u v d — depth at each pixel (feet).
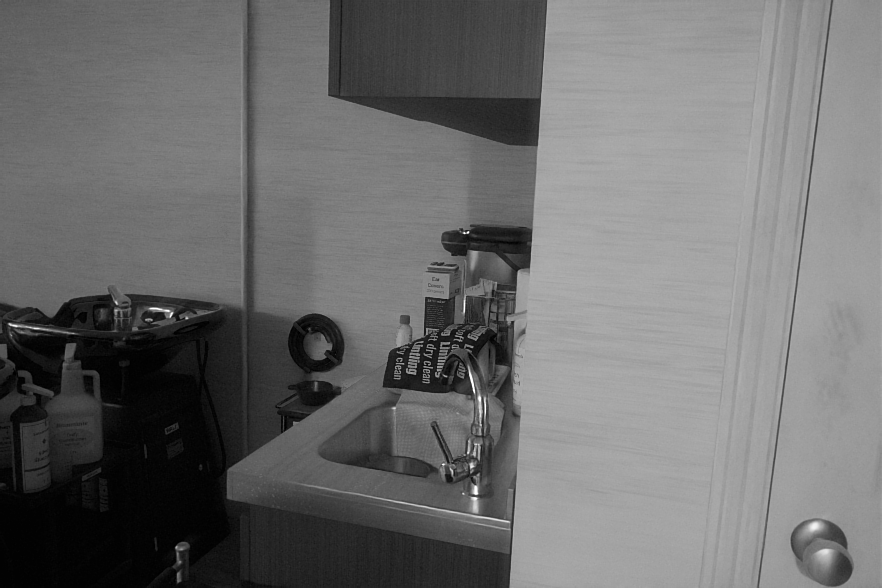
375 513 3.532
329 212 8.290
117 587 7.415
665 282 2.940
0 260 9.847
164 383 8.092
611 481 3.126
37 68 9.206
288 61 8.170
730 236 2.841
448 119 4.243
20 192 9.575
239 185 8.585
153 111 8.789
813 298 2.794
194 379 8.384
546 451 3.193
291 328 8.545
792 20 2.627
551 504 3.222
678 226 2.893
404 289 8.154
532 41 2.960
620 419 3.075
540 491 3.229
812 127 2.699
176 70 8.613
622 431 3.080
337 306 8.433
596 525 3.175
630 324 3.005
